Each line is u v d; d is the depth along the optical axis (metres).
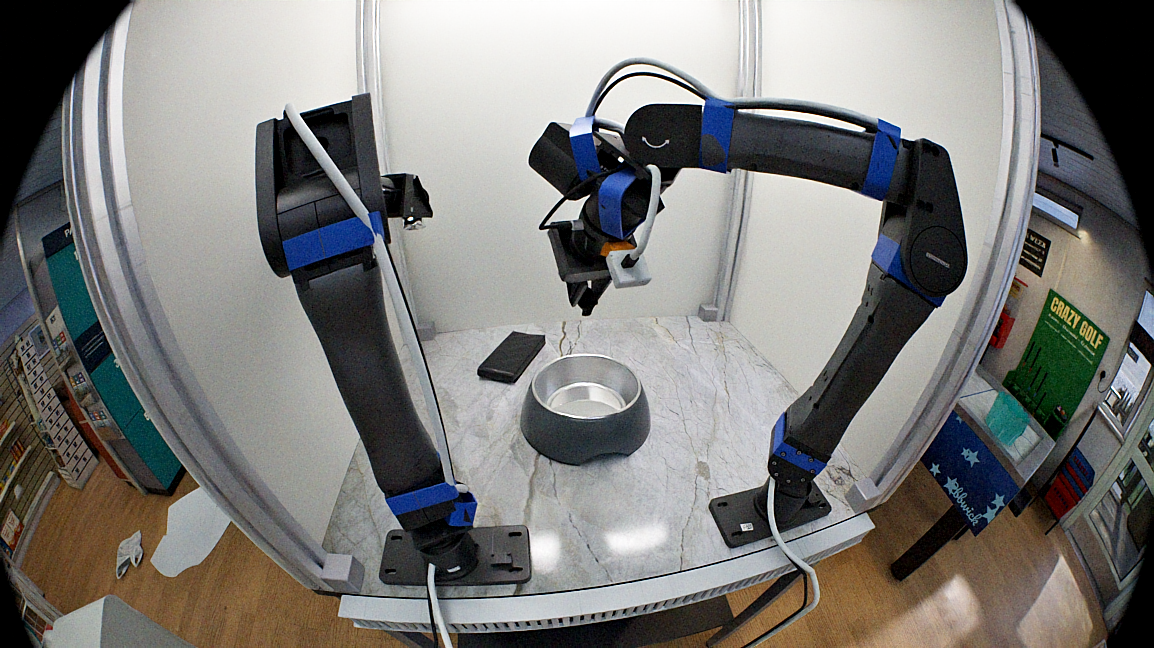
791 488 0.366
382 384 0.239
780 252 0.625
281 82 0.228
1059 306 0.786
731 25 0.433
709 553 0.387
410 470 0.280
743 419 0.579
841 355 0.275
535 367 0.711
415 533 0.331
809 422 0.310
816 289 0.542
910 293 0.192
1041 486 1.019
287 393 0.353
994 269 0.179
